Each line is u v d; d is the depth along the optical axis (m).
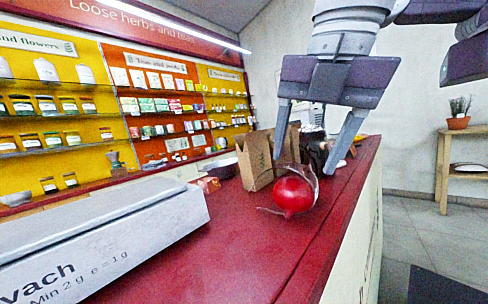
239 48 2.255
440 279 0.668
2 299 0.134
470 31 0.470
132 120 1.628
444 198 1.291
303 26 1.966
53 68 1.165
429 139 1.448
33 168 1.181
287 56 0.165
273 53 2.359
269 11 2.233
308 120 0.861
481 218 1.216
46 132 1.132
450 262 0.940
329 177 0.405
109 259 0.185
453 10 0.454
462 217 1.260
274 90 2.515
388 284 0.886
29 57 1.169
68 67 1.308
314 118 0.914
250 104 2.907
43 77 1.123
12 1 1.109
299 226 0.235
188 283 0.175
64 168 1.292
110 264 0.186
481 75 0.340
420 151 1.510
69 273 0.162
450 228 1.178
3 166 1.091
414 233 1.195
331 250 0.187
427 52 1.328
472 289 0.614
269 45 2.372
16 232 0.187
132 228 0.201
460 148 1.334
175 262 0.210
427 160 1.492
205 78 2.257
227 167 0.559
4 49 1.094
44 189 1.121
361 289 0.383
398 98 1.524
